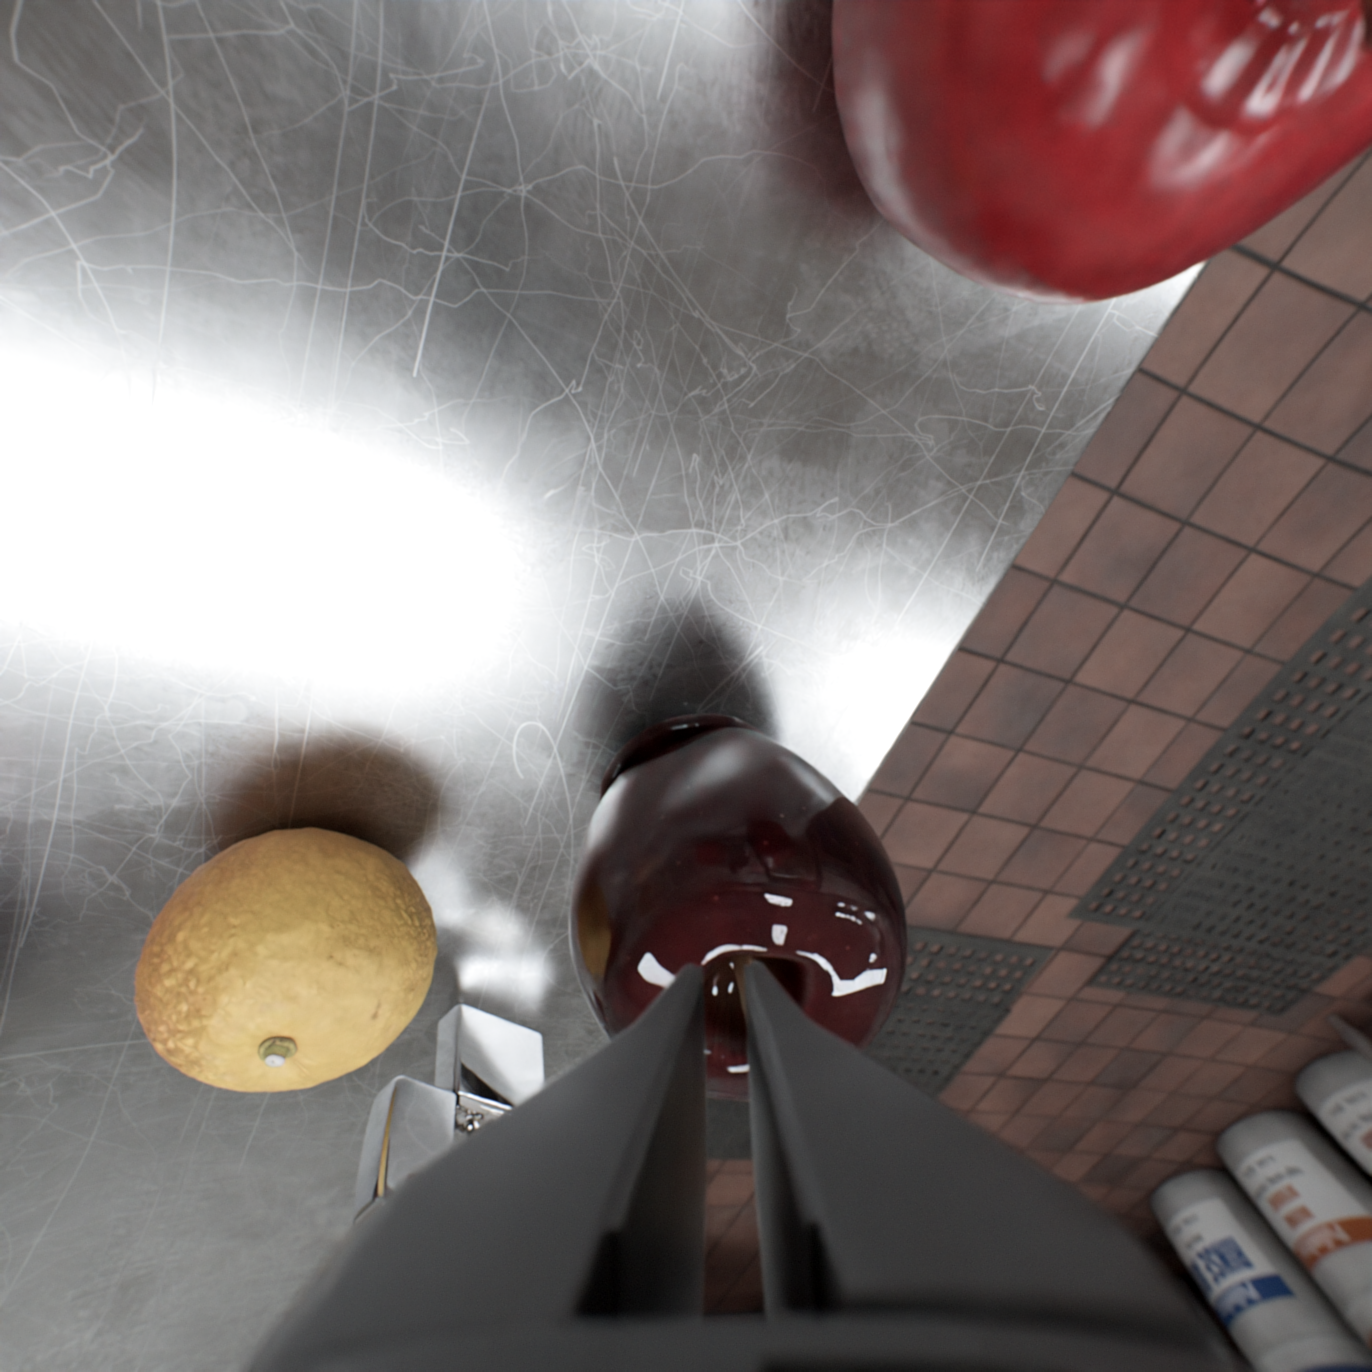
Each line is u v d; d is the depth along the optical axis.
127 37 0.154
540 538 0.212
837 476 0.220
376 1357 0.050
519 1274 0.055
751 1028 0.106
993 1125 2.393
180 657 0.210
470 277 0.178
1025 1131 2.452
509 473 0.201
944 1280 0.053
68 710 0.212
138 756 0.222
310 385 0.183
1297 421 1.315
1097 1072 2.346
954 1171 0.065
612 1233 0.060
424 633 0.220
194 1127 0.306
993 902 1.829
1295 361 1.258
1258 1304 2.584
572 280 0.182
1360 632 1.590
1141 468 1.302
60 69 0.155
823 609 0.241
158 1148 0.307
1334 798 1.855
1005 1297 0.052
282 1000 0.201
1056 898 1.867
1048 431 0.225
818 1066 0.086
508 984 0.301
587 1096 0.082
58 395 0.176
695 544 0.222
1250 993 2.257
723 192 0.179
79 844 0.233
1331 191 1.141
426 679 0.227
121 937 0.253
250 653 0.213
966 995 2.005
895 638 0.252
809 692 0.257
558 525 0.211
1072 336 0.212
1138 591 1.434
